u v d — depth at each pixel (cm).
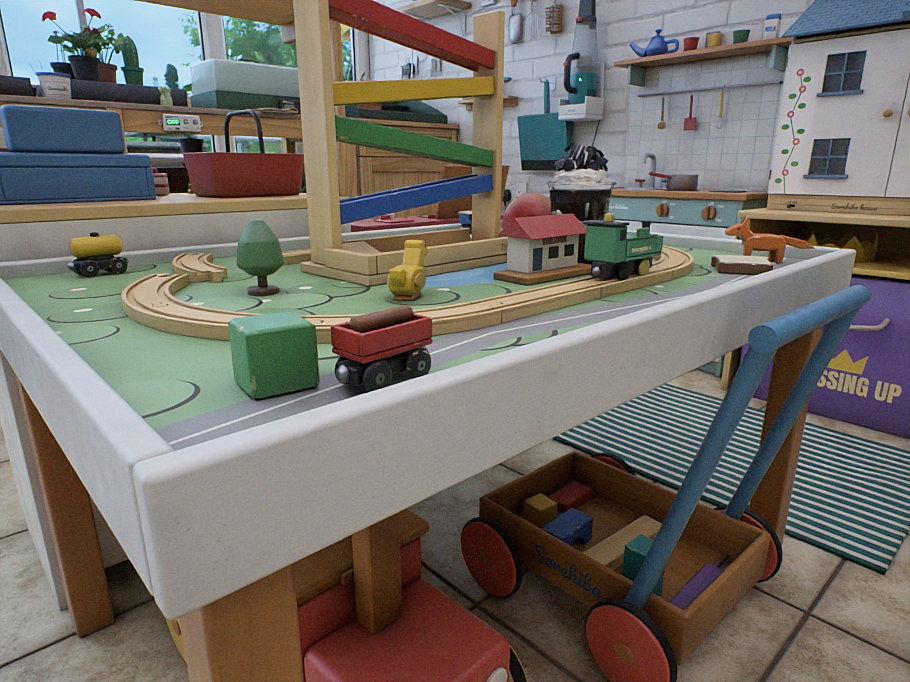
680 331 47.8
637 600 68.7
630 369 43.4
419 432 29.8
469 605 84.5
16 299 49.3
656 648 64.9
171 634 76.4
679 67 194.9
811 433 137.4
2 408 88.5
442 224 118.1
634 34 205.6
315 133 65.9
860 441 133.4
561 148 231.0
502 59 82.1
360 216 70.8
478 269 74.7
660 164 206.2
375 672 53.9
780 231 167.8
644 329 43.6
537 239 66.2
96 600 78.7
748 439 135.1
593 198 73.8
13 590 87.5
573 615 82.6
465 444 32.4
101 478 27.4
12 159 75.6
